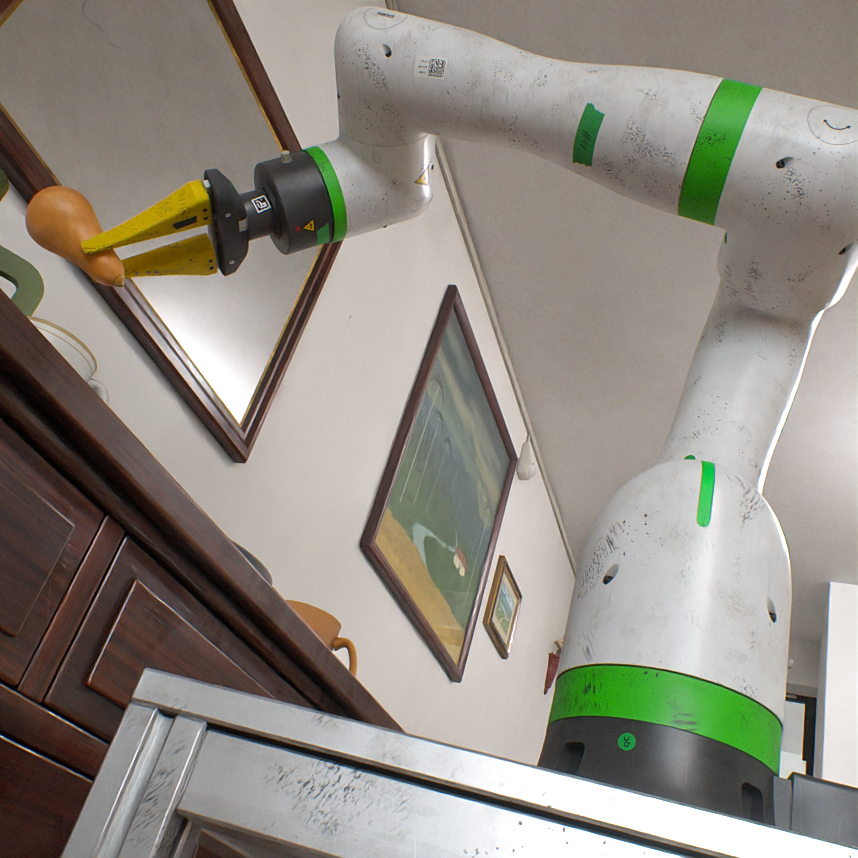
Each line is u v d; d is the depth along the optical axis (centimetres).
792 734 531.3
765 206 77.6
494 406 263.0
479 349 246.2
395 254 197.9
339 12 168.3
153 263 95.4
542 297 250.8
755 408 84.0
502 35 187.9
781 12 168.3
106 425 53.4
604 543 58.1
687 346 251.1
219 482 142.4
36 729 52.8
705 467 58.2
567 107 82.6
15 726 51.3
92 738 57.2
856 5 163.6
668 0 172.3
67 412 50.6
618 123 80.4
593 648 53.8
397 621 211.7
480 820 36.4
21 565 50.3
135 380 122.9
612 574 56.5
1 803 50.7
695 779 47.5
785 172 75.6
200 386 132.0
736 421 83.1
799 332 89.3
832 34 169.1
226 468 143.9
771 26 171.0
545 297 250.5
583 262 235.4
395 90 88.4
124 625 58.5
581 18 180.1
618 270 234.4
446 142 215.1
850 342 232.9
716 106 77.5
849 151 74.1
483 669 275.6
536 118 84.3
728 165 77.2
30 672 52.1
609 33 181.1
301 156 96.4
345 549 184.5
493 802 37.7
